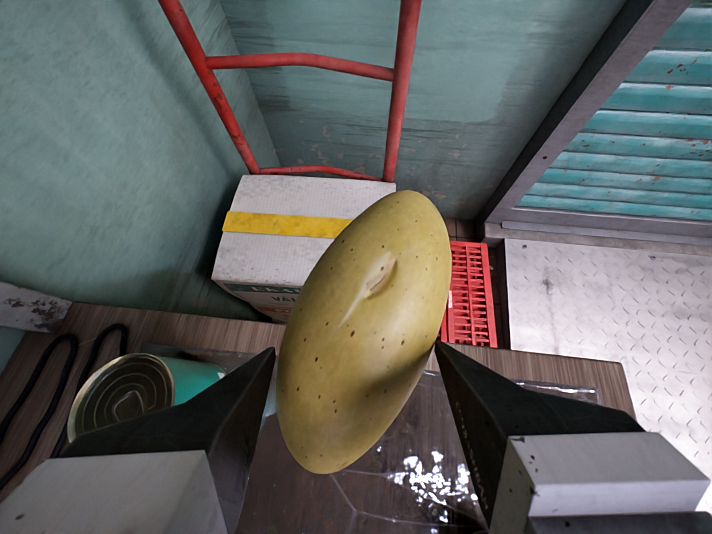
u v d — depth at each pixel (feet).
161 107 1.742
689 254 3.908
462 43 2.294
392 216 0.432
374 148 3.394
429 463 0.963
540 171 3.106
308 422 0.373
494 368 1.083
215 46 2.212
